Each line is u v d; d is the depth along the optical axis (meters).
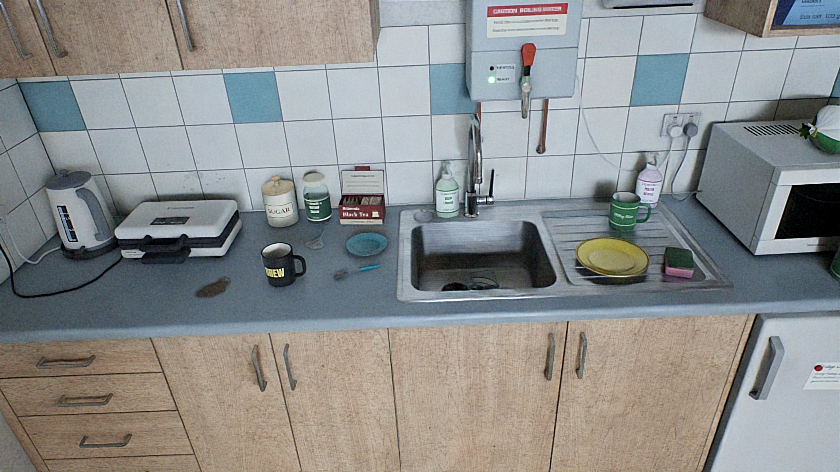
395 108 1.675
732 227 1.576
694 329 1.391
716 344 1.417
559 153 1.756
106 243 1.650
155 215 1.607
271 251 1.478
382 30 1.559
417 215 1.753
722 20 1.451
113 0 1.213
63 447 1.589
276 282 1.450
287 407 1.516
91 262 1.609
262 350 1.409
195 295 1.448
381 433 1.575
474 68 1.442
